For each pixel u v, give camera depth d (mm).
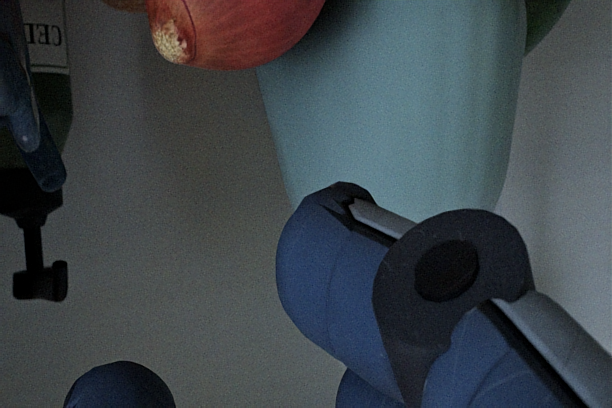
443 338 65
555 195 590
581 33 599
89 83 442
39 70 330
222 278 478
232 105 479
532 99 579
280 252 89
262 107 488
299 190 310
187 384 470
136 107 454
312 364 505
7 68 223
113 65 448
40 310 433
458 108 279
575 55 596
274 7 230
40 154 266
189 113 468
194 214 470
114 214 449
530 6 379
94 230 445
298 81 290
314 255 84
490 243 71
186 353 469
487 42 280
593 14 604
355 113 279
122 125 451
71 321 440
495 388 59
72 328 440
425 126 277
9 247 425
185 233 468
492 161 297
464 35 274
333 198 89
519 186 575
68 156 438
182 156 466
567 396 56
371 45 272
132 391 101
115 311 451
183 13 226
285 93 298
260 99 487
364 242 79
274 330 493
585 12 600
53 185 270
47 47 333
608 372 57
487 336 62
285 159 312
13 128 233
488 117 288
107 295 448
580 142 600
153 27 231
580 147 600
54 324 436
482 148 290
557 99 590
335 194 90
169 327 464
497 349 61
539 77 582
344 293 79
